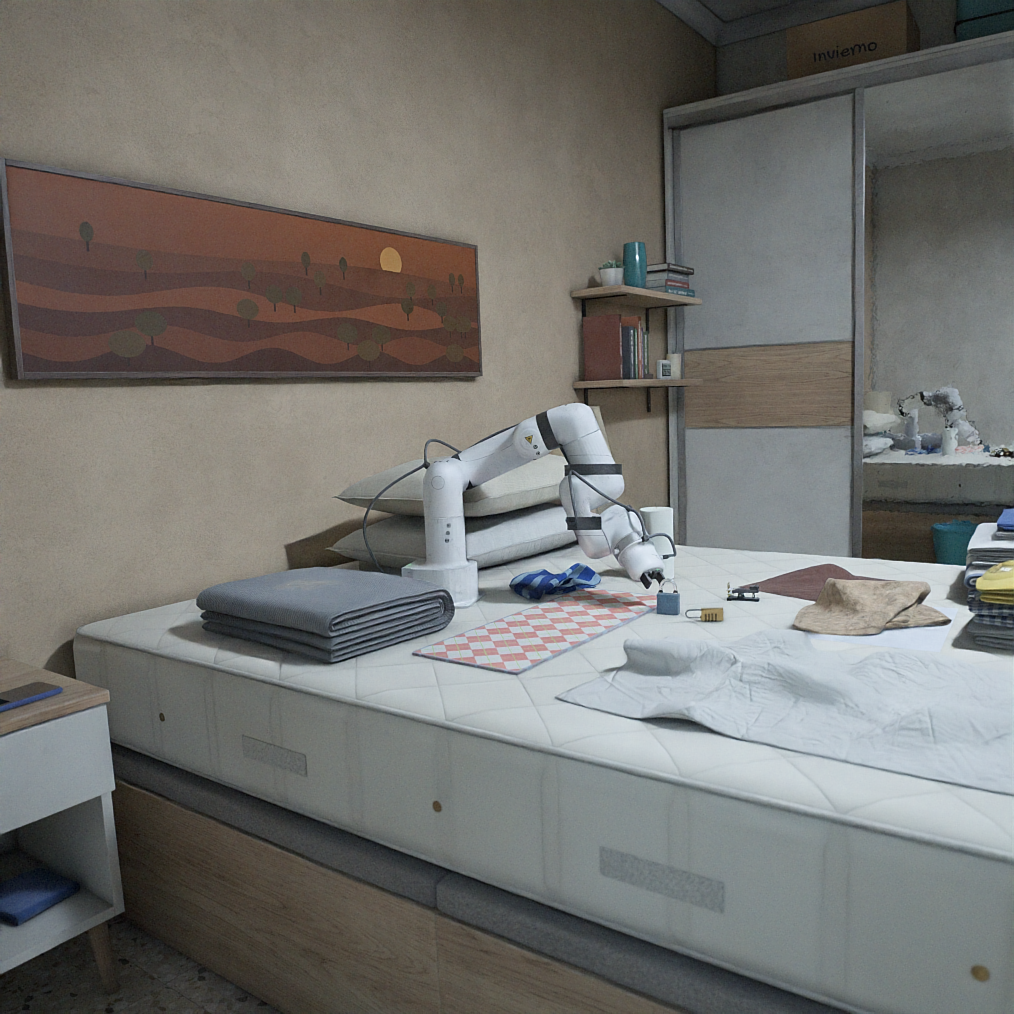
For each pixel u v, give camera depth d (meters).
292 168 2.125
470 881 1.146
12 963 1.291
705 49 4.040
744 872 0.892
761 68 4.025
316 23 2.161
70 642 1.729
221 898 1.454
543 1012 1.062
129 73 1.769
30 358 1.614
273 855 1.350
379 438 2.415
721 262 3.666
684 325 3.800
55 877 1.482
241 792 1.438
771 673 1.119
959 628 1.425
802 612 1.554
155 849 1.562
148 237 1.796
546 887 1.051
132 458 1.822
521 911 1.074
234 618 1.520
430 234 2.546
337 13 2.215
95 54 1.708
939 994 0.789
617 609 1.629
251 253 2.007
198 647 1.491
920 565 1.937
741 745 0.991
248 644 1.497
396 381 2.460
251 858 1.386
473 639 1.462
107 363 1.738
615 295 3.152
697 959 0.966
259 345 2.039
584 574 1.876
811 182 3.409
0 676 1.473
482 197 2.735
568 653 1.377
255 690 1.348
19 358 1.594
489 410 2.815
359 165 2.305
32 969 1.523
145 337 1.802
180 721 1.478
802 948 0.864
